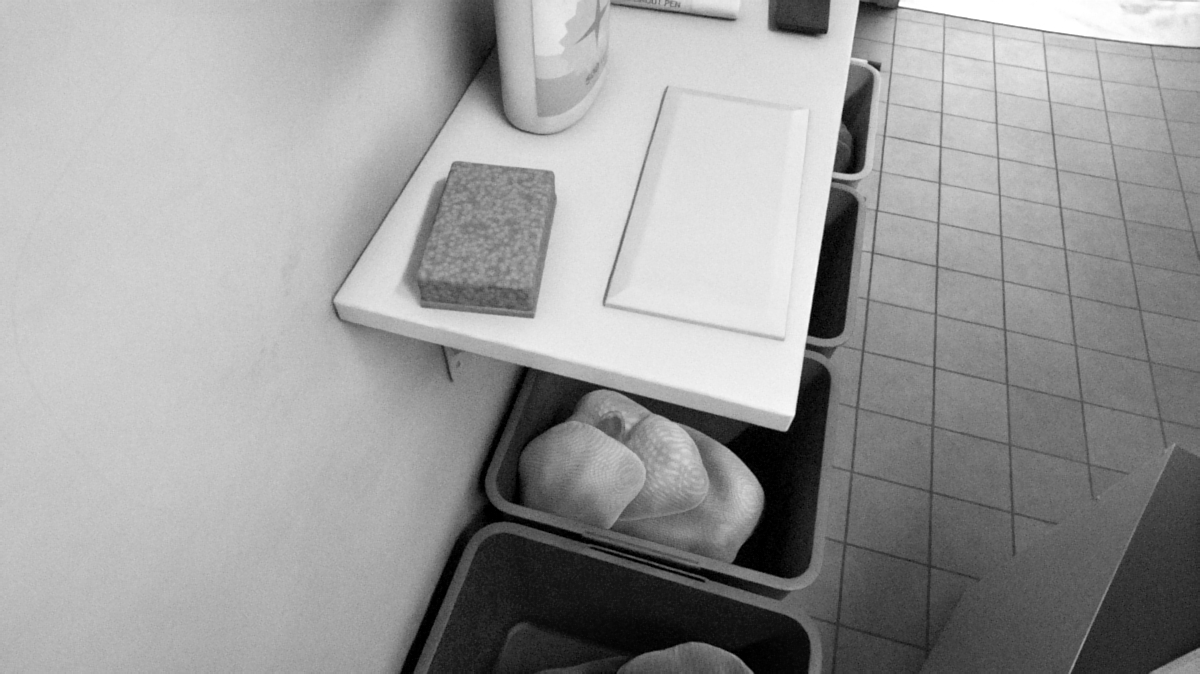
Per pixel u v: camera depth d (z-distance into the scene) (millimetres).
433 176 458
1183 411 1561
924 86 2189
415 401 560
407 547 625
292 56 321
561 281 413
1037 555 1059
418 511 630
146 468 294
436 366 585
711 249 421
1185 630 745
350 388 450
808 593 1314
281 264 350
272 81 313
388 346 489
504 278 380
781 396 374
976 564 1355
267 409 368
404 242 426
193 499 328
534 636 927
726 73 529
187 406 309
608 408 847
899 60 2261
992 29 2374
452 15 465
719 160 466
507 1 414
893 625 1287
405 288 406
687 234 427
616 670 737
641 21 564
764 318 395
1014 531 1394
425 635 745
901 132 2064
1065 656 746
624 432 817
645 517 834
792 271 423
